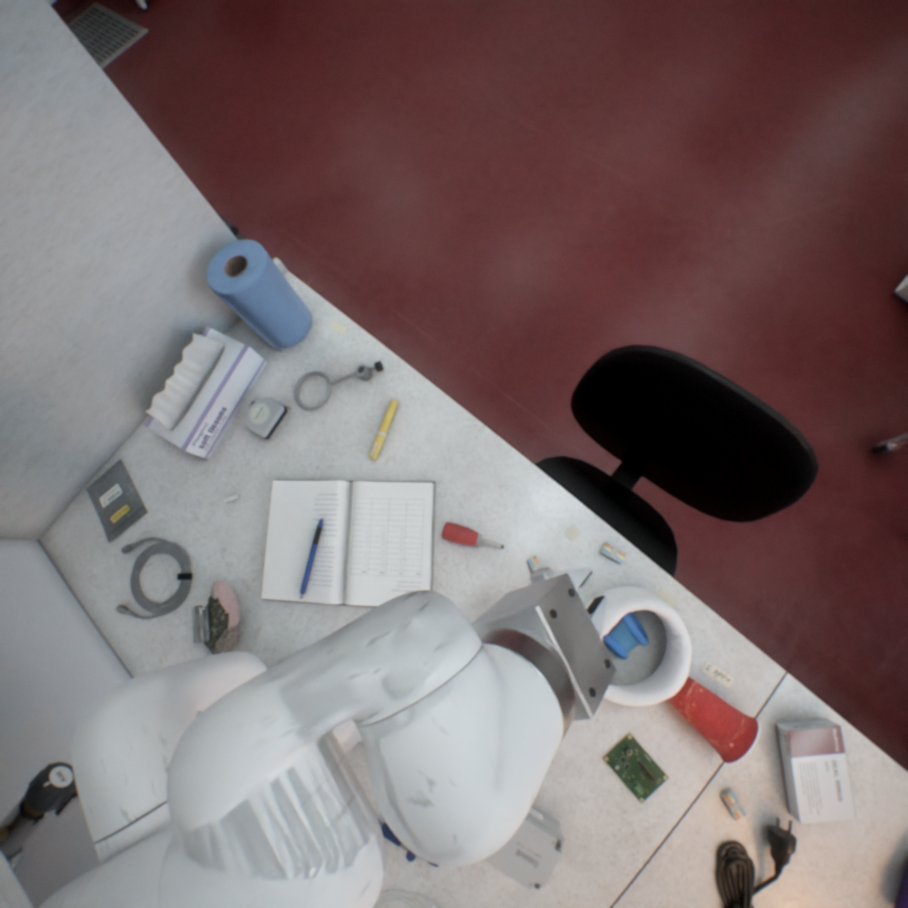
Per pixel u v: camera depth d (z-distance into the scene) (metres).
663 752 0.620
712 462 0.718
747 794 0.592
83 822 0.486
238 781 0.171
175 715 0.291
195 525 0.791
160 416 0.738
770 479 0.659
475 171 2.038
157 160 0.576
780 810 0.581
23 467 0.706
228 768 0.173
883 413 1.554
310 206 2.093
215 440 0.816
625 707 0.643
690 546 1.521
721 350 1.687
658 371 0.657
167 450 0.836
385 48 2.353
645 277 1.801
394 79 2.272
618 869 0.587
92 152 0.509
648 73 2.100
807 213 1.801
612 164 1.969
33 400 0.651
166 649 0.739
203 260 0.741
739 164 1.901
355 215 2.045
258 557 0.763
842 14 2.092
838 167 1.846
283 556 0.744
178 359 0.837
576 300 1.807
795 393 1.612
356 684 0.183
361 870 0.179
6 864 0.283
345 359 0.841
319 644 0.205
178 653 0.735
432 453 0.776
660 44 2.149
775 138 1.920
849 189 1.811
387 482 0.760
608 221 1.890
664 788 0.608
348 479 0.781
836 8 2.108
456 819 0.163
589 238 1.877
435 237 1.961
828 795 0.555
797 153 1.887
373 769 0.187
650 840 0.592
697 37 2.139
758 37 2.100
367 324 1.883
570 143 2.026
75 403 0.715
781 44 2.073
